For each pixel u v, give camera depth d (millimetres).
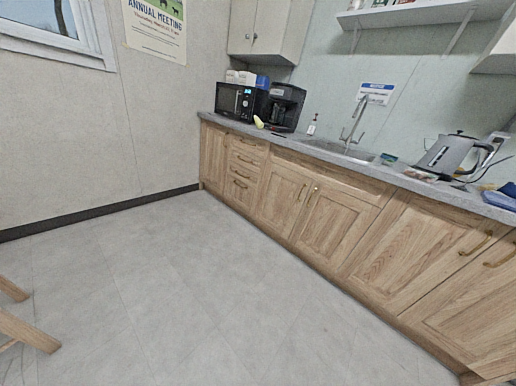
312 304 1084
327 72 1329
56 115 986
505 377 728
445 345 839
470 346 777
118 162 1327
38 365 666
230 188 1664
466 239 693
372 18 993
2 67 798
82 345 736
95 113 1103
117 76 1099
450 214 704
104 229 1300
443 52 940
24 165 985
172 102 1414
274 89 1224
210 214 1702
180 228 1457
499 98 864
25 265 975
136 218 1465
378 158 1105
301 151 1022
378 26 1058
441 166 840
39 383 630
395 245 865
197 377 716
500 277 664
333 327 987
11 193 997
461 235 703
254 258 1320
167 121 1454
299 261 1378
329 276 1249
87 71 996
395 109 1130
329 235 1093
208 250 1307
